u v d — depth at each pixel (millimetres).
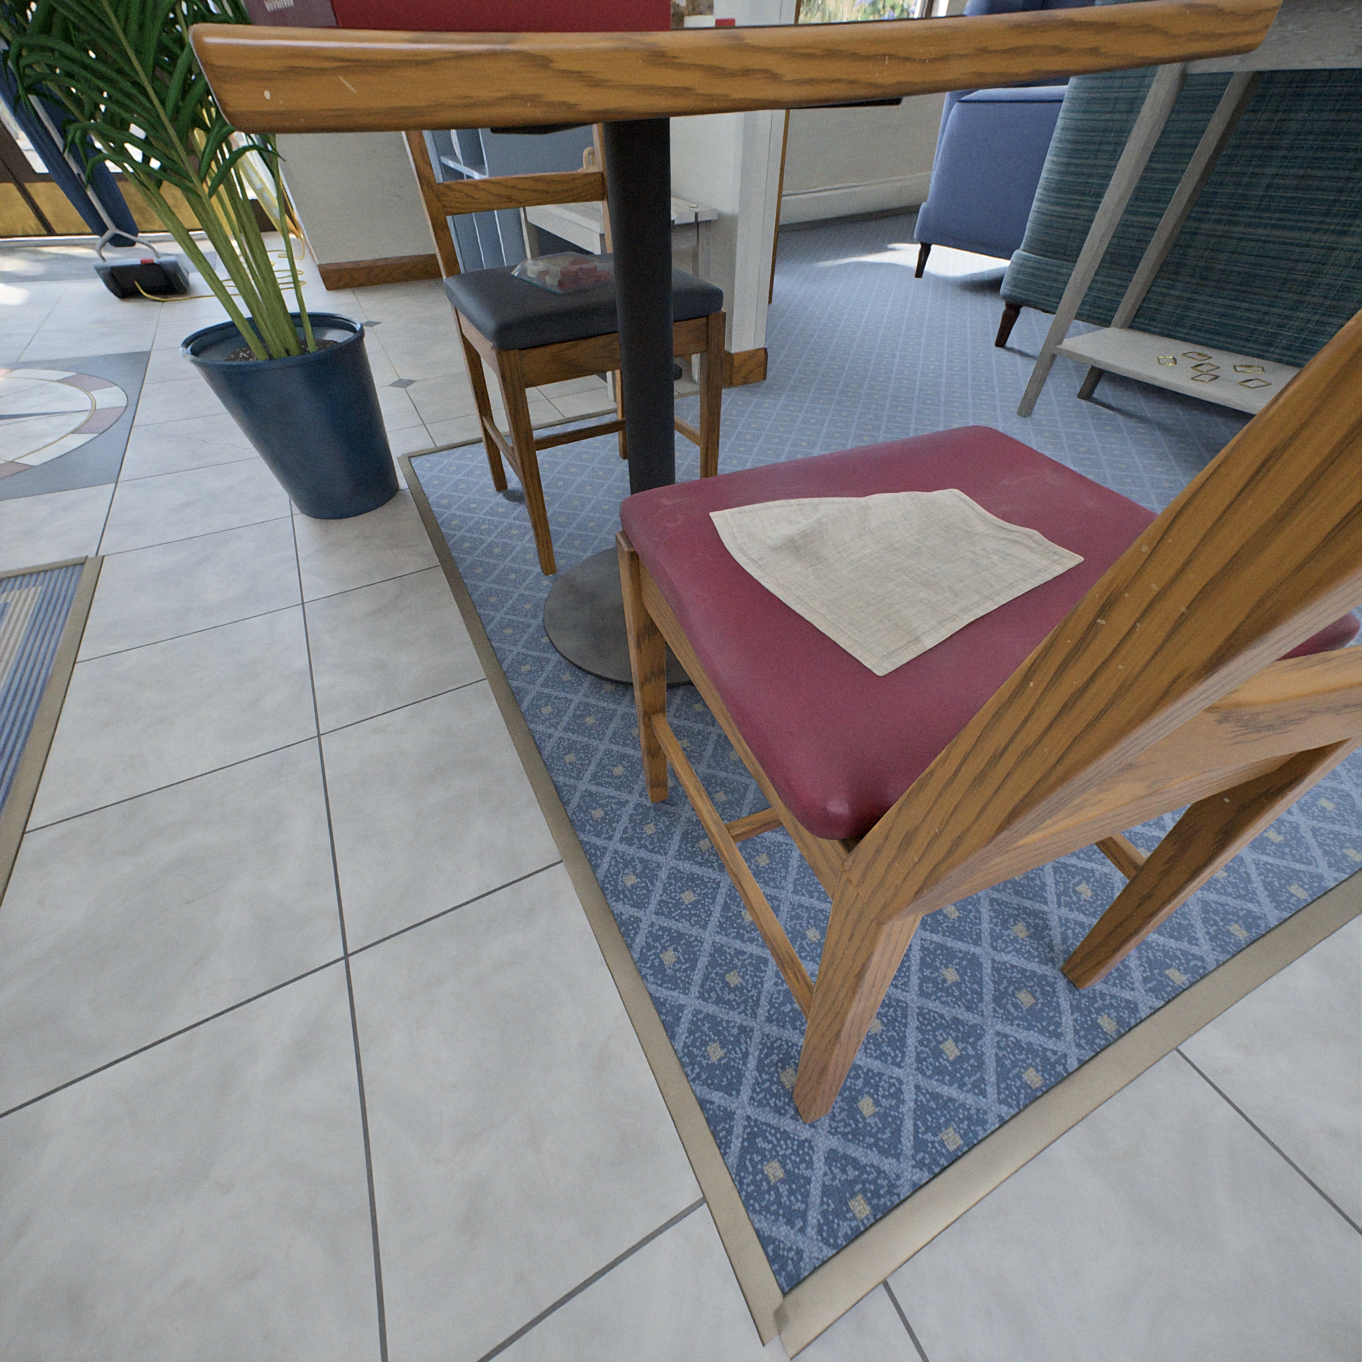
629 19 349
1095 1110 610
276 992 700
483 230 2401
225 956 730
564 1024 671
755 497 513
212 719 1000
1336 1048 650
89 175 946
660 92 349
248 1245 555
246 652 1115
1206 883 772
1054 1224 554
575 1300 524
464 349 1238
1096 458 1579
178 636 1151
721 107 368
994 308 2519
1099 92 1657
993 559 440
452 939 739
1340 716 215
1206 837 497
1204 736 205
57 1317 533
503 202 1152
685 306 1016
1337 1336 514
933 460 556
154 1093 637
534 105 327
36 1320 532
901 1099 617
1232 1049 647
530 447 1055
